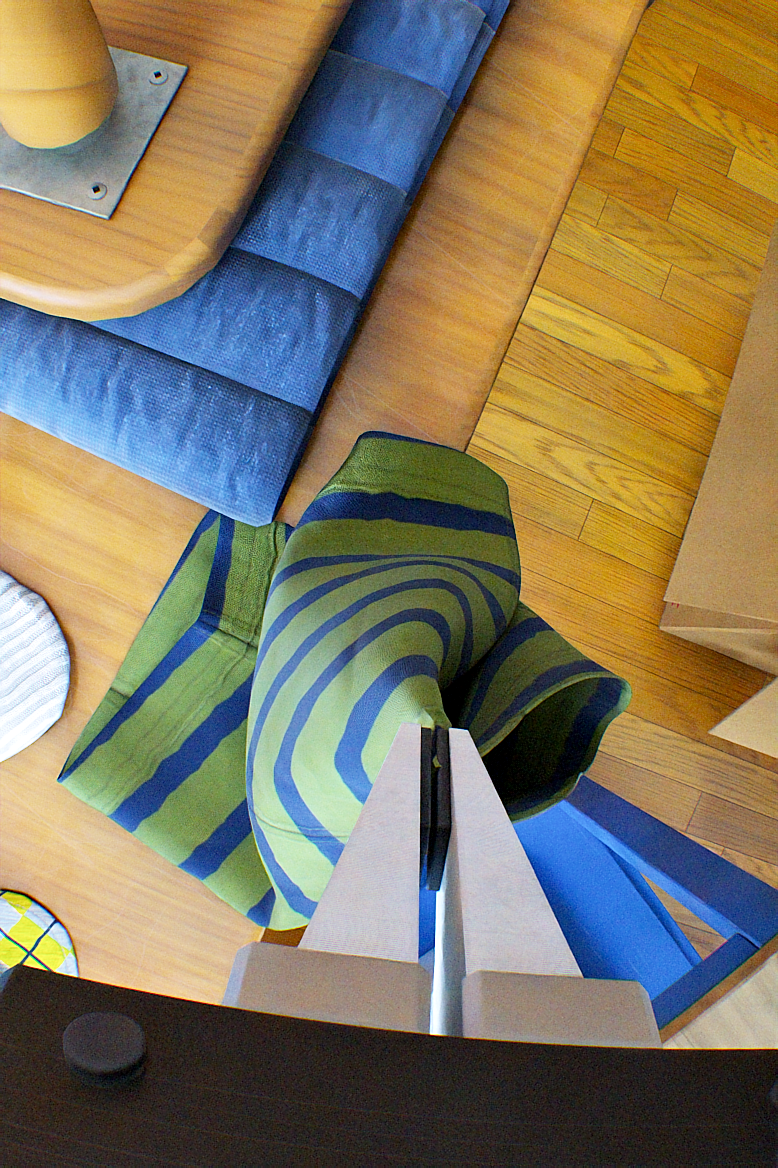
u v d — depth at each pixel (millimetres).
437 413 340
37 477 329
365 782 197
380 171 309
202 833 320
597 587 1109
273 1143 53
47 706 315
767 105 1165
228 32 286
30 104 235
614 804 751
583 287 1128
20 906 317
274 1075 59
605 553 1112
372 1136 54
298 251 305
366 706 188
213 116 284
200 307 302
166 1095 55
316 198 307
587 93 352
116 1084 55
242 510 308
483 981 81
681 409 1128
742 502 839
